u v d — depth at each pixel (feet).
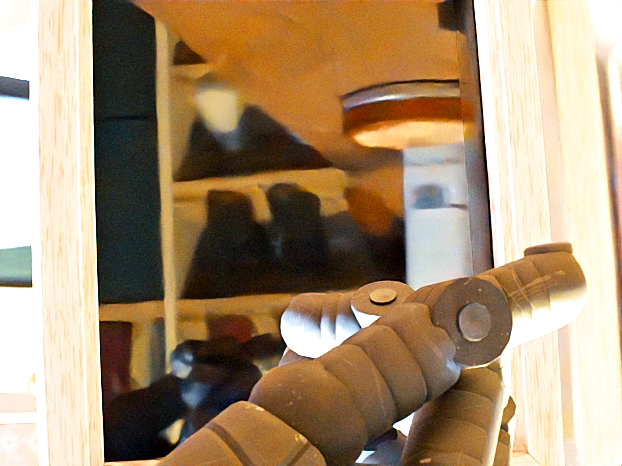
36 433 7.526
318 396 0.608
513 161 1.083
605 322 1.241
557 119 1.285
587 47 1.277
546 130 1.291
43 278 0.977
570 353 1.255
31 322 6.112
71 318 0.978
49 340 0.971
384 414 0.625
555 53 1.292
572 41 1.284
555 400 1.061
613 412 1.228
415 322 0.638
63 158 0.994
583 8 1.283
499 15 1.100
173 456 0.600
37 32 1.003
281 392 0.611
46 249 0.981
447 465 0.626
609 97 1.263
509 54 1.097
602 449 1.229
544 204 1.084
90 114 1.005
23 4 1.421
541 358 1.063
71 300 0.980
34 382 5.952
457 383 0.680
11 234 4.631
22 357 6.057
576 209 1.266
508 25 1.101
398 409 0.632
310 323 0.770
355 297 0.774
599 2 1.277
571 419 1.248
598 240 1.253
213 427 0.606
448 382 0.644
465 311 0.643
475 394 0.673
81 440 0.966
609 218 1.251
